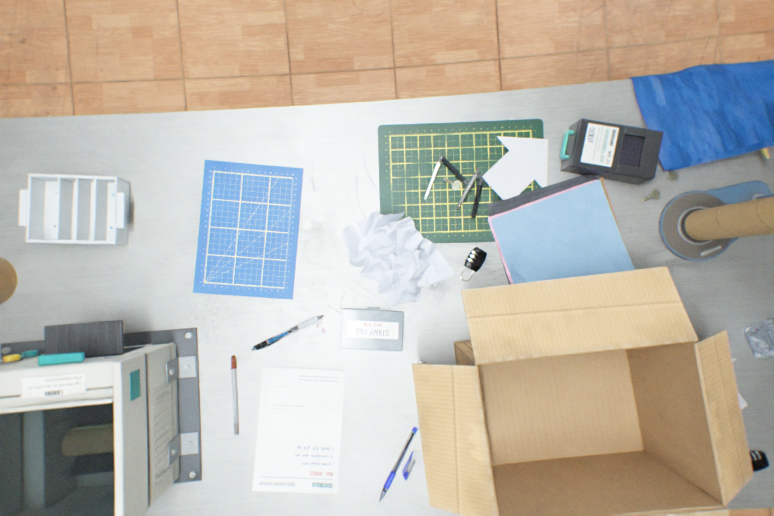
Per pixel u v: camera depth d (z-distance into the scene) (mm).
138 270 771
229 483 758
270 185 773
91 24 1652
